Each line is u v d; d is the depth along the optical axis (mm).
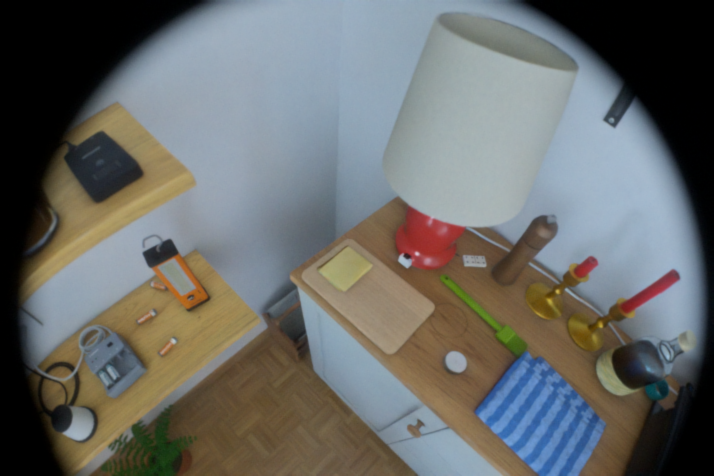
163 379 593
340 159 932
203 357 624
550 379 512
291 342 1117
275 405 1267
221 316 672
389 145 430
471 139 323
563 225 571
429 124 339
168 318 657
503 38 357
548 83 266
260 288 1112
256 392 1285
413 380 502
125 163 307
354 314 539
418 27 508
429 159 364
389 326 534
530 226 496
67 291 545
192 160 590
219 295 697
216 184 676
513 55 372
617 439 478
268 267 1061
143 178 318
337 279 555
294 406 1273
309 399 1293
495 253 654
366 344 525
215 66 489
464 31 356
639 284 521
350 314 538
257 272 1032
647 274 498
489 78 272
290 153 782
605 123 407
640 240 475
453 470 677
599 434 459
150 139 353
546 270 646
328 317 606
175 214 645
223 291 703
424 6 471
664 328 525
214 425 1203
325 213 1101
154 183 315
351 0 549
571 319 584
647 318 545
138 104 436
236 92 557
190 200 652
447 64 288
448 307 576
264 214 868
